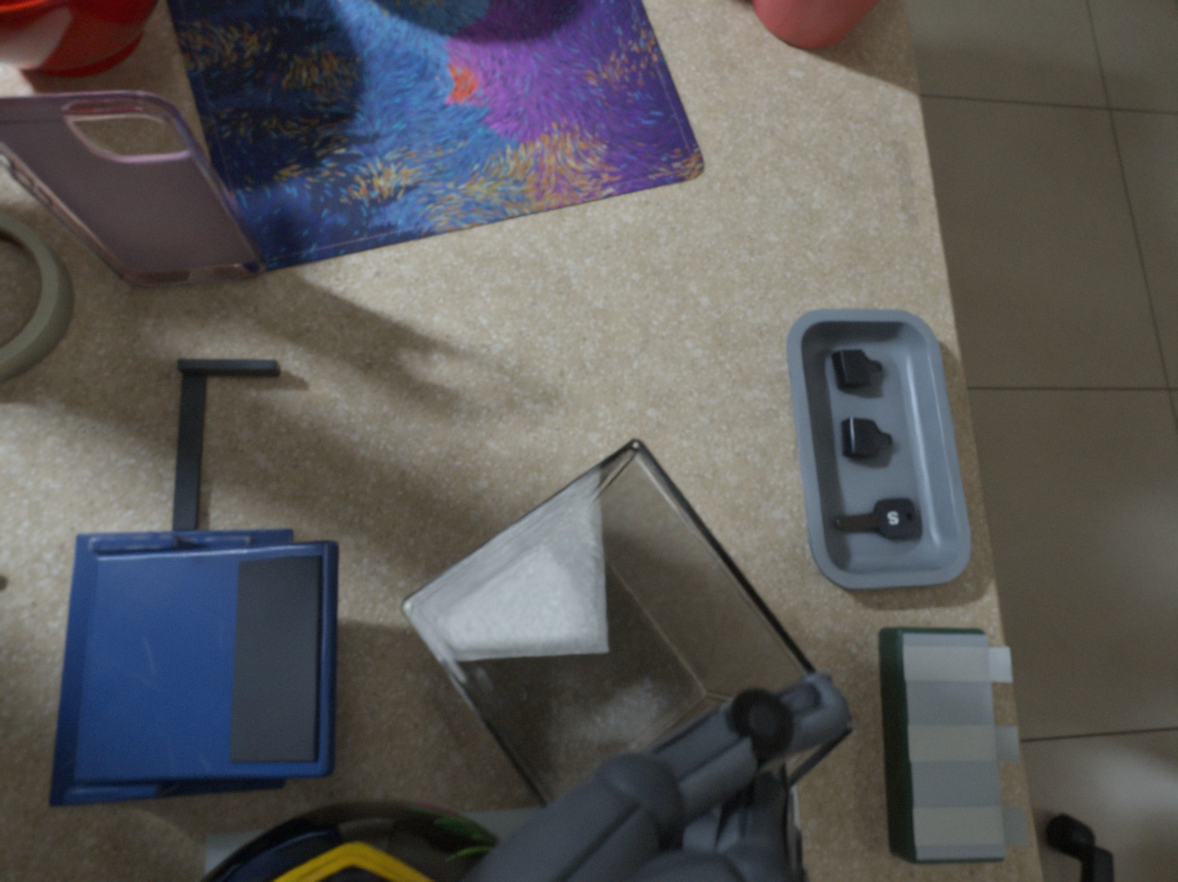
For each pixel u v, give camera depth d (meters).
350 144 0.476
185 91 0.467
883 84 0.555
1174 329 1.520
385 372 0.449
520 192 0.488
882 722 0.453
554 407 0.462
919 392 0.496
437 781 0.406
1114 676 1.336
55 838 0.372
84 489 0.408
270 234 0.455
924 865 0.438
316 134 0.473
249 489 0.422
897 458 0.489
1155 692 1.342
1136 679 1.341
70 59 0.411
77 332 0.425
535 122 0.500
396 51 0.495
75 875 0.370
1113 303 1.510
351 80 0.485
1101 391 1.460
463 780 0.408
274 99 0.474
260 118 0.470
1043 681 1.312
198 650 0.343
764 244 0.510
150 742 0.336
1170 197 1.592
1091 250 1.529
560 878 0.121
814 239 0.517
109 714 0.339
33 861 0.369
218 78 0.471
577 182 0.496
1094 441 1.433
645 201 0.502
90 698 0.341
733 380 0.485
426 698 0.414
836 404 0.491
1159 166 1.606
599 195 0.496
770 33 0.549
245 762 0.326
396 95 0.488
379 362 0.450
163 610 0.348
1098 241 1.537
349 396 0.443
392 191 0.473
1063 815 1.246
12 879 0.366
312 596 0.334
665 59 0.529
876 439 0.483
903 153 0.545
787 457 0.479
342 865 0.280
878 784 0.444
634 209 0.500
